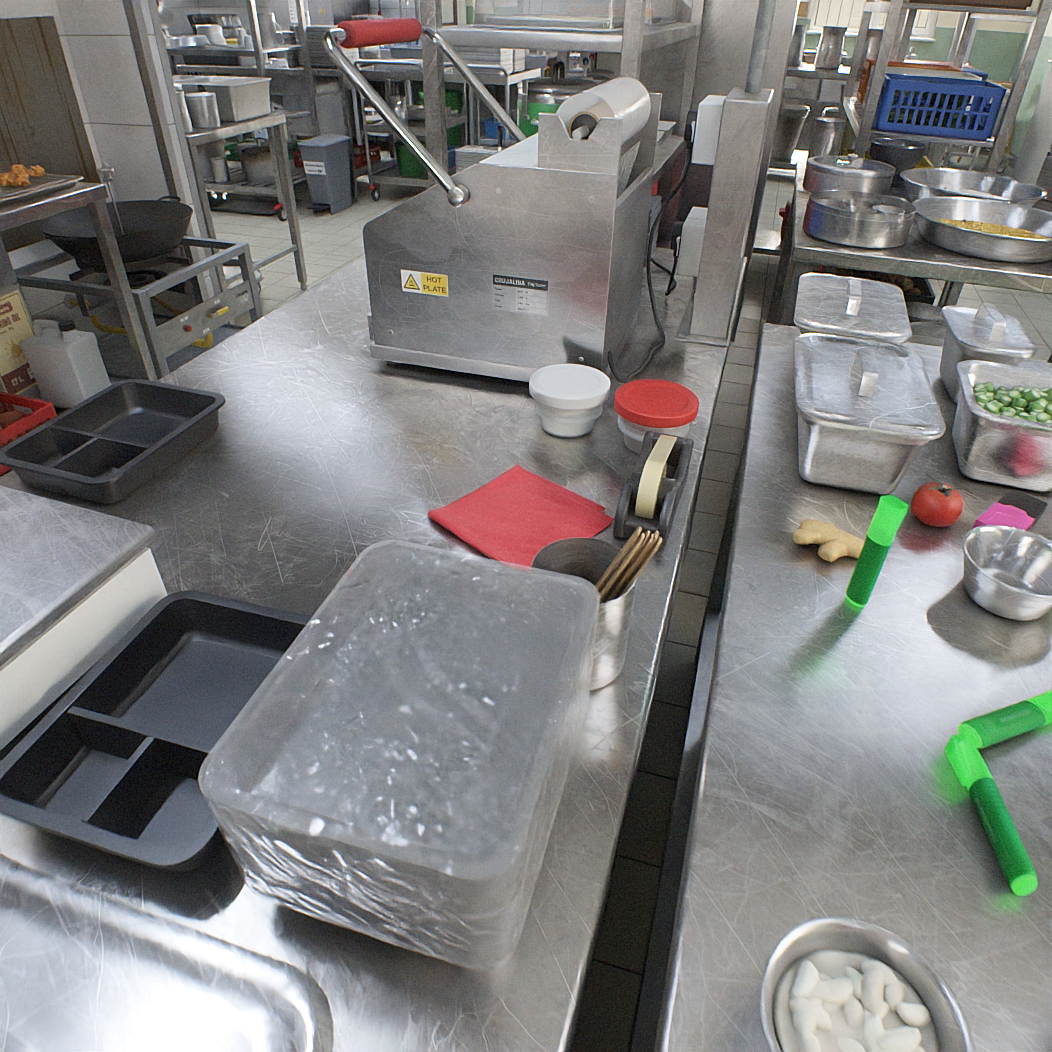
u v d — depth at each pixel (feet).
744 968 1.425
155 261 8.409
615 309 3.319
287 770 1.350
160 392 3.133
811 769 1.802
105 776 1.728
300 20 15.425
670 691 5.608
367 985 1.387
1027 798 1.739
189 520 2.577
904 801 1.731
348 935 1.461
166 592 2.196
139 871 1.553
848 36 27.229
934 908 1.523
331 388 3.431
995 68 26.408
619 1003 3.850
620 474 2.878
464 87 18.020
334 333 3.968
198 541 2.482
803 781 1.774
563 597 1.668
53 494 2.690
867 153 11.856
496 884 1.140
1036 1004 1.369
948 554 2.510
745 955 1.445
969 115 8.141
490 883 1.136
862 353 2.875
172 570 2.358
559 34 4.996
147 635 1.970
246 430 3.099
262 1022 1.053
